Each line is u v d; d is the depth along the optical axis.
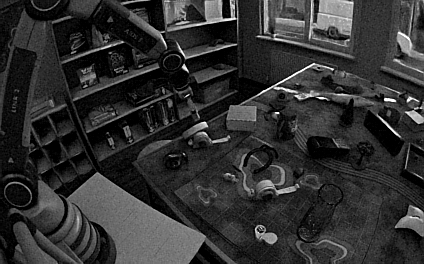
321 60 2.524
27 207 0.272
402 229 0.445
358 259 0.416
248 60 3.493
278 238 0.538
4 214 1.297
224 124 1.073
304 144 0.899
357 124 0.993
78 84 1.869
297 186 0.685
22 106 0.242
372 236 0.465
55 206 0.336
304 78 1.555
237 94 3.234
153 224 0.581
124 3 1.594
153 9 2.007
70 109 1.899
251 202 0.663
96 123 1.867
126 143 2.211
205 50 2.546
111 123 2.309
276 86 1.439
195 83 0.515
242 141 0.942
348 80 1.408
